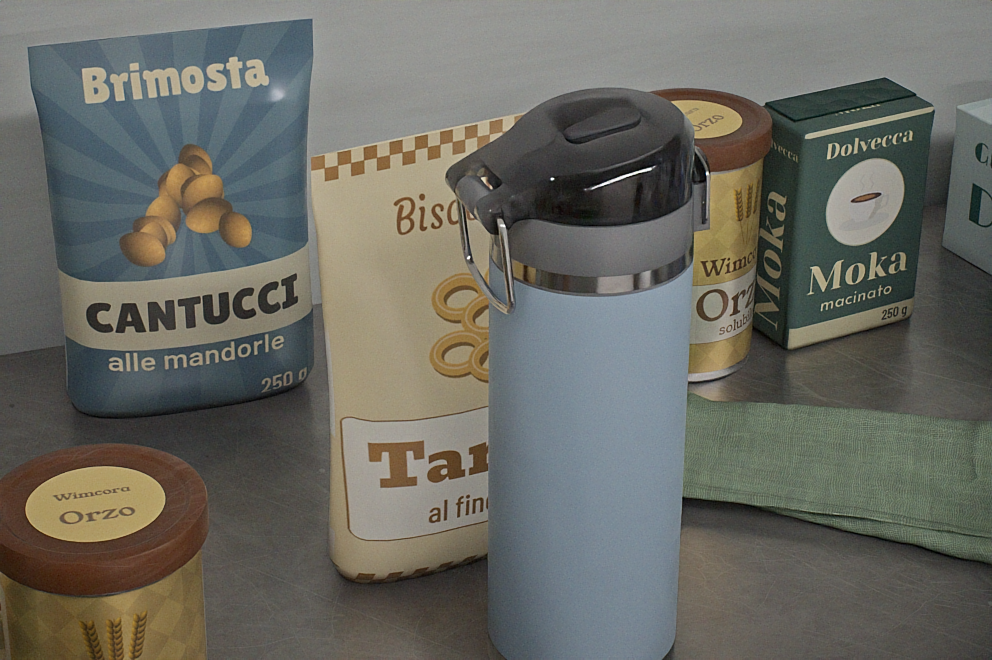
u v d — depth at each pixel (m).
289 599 0.988
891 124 1.163
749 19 1.293
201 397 1.122
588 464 0.856
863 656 0.950
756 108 1.149
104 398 1.115
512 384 0.858
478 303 0.950
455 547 0.990
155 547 0.780
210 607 0.982
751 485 1.058
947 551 1.014
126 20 1.161
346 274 0.927
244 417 1.133
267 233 1.101
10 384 1.164
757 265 1.203
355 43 1.212
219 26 1.180
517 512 0.880
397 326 0.939
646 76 1.284
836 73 1.329
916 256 1.211
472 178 0.838
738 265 1.144
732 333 1.160
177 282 1.090
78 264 1.083
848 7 1.313
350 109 1.227
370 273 0.929
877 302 1.210
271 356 1.127
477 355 0.955
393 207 0.930
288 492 1.068
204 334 1.105
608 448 0.854
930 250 1.311
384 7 1.209
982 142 1.264
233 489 1.071
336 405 0.958
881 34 1.329
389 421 0.954
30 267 1.199
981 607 0.983
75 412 1.138
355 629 0.967
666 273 0.833
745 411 1.126
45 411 1.139
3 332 1.210
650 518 0.876
